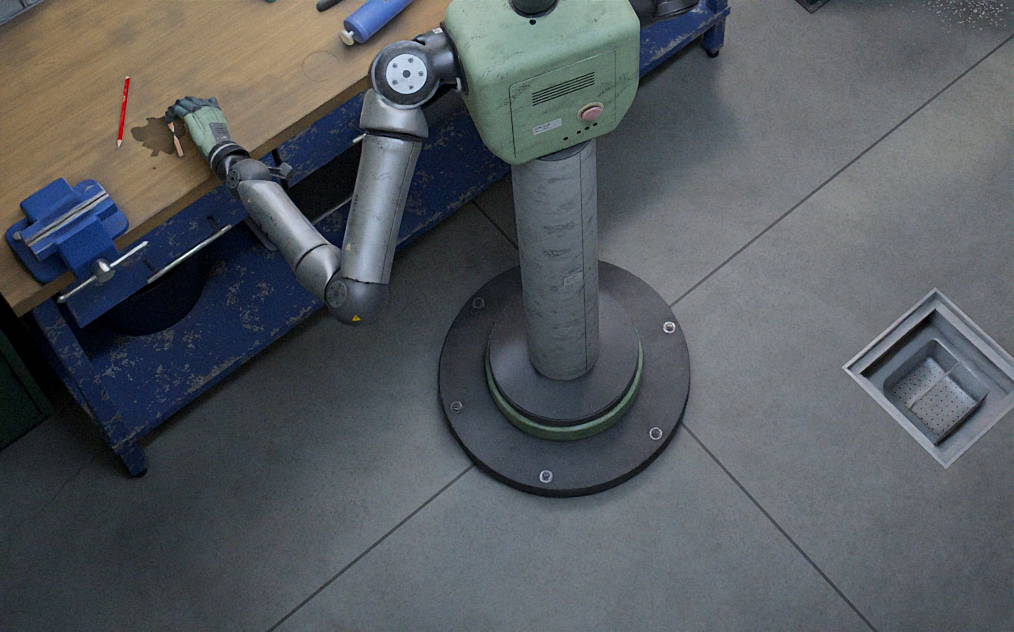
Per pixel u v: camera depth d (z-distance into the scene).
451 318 3.781
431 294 3.816
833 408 3.655
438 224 3.923
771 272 3.848
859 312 3.790
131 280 3.010
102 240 2.791
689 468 3.576
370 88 2.673
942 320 3.875
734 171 4.007
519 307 3.641
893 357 3.877
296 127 3.041
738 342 3.746
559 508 3.526
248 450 3.603
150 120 3.030
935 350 3.840
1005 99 4.130
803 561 3.462
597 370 3.555
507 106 2.649
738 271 3.850
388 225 2.618
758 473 3.570
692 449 3.600
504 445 3.557
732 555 3.469
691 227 3.917
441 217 3.723
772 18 4.277
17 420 3.515
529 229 3.048
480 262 3.864
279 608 3.410
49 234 2.754
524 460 3.537
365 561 3.463
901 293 3.818
